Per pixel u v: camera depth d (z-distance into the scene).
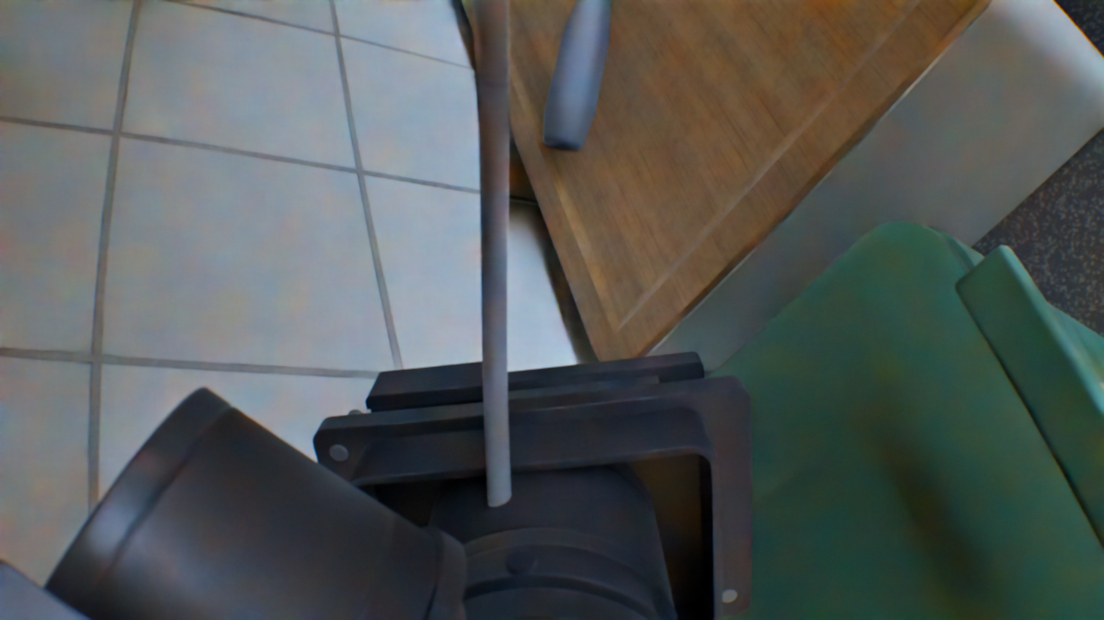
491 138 0.123
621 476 0.177
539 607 0.125
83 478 0.243
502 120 0.121
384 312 0.361
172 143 0.357
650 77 0.369
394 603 0.097
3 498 0.223
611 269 0.383
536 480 0.163
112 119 0.346
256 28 0.447
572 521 0.150
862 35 0.266
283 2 0.478
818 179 0.282
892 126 0.267
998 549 0.175
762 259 0.318
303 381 0.315
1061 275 0.337
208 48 0.414
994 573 0.175
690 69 0.345
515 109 0.470
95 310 0.284
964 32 0.234
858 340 0.220
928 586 0.194
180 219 0.333
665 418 0.176
